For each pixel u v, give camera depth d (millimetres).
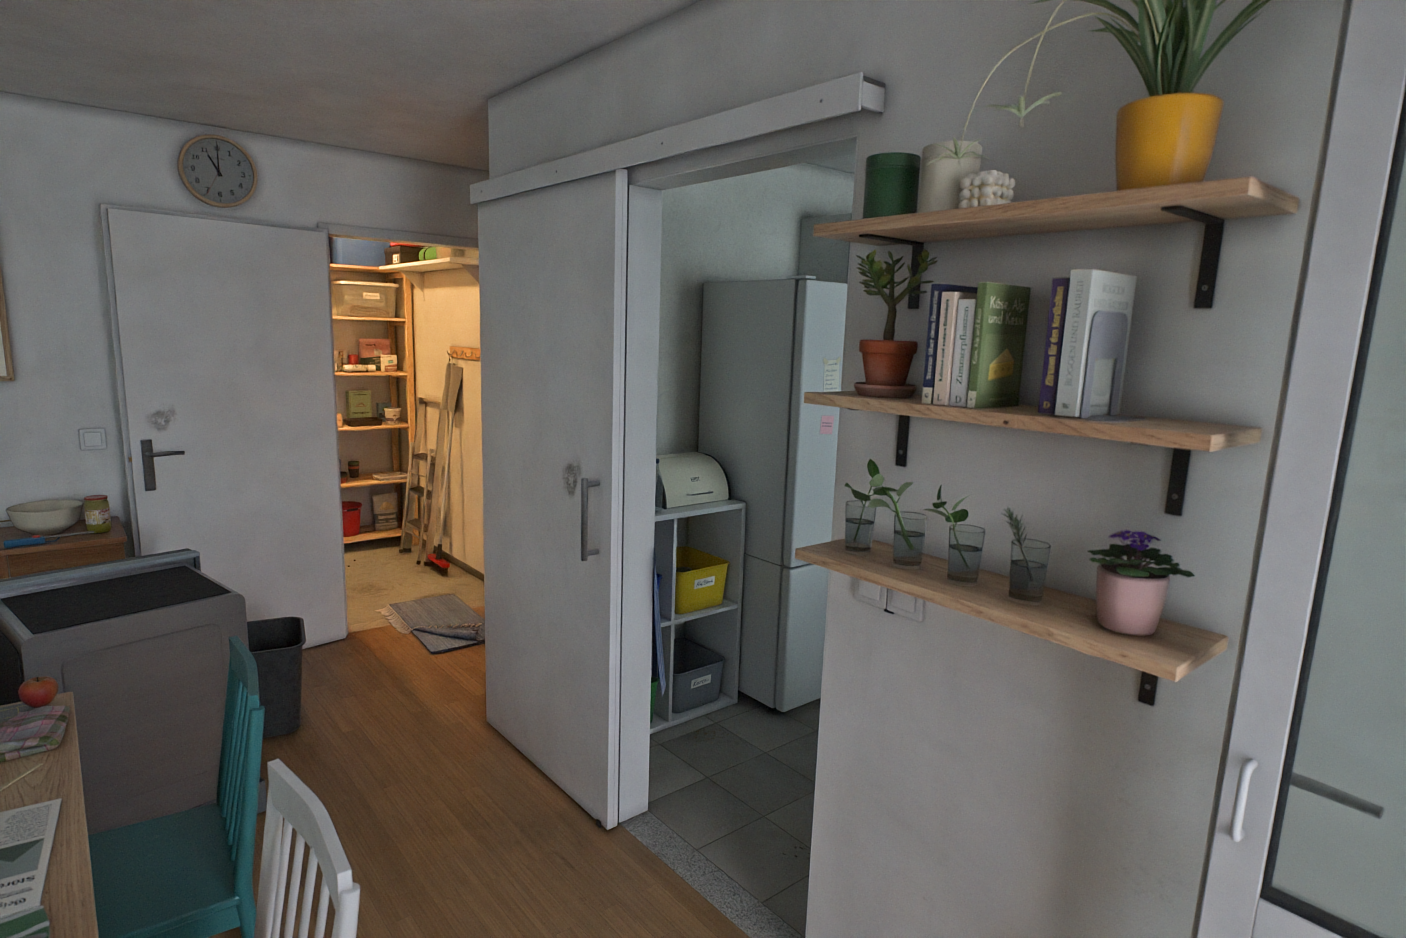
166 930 1573
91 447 3377
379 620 4400
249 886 1646
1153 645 1160
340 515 4033
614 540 2439
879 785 1770
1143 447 1279
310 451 3851
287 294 3672
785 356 3186
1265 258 1131
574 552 2612
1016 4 1374
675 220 3393
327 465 3921
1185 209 1071
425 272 5419
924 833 1686
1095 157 1296
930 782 1662
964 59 1458
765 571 3390
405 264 4986
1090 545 1359
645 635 2604
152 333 3308
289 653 3079
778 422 3249
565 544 2653
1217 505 1205
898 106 1575
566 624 2698
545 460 2708
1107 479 1328
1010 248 1422
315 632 3999
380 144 3718
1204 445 1034
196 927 1604
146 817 2379
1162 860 1314
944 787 1636
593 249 2362
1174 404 1239
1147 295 1255
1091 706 1383
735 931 2196
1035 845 1489
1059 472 1390
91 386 3350
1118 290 1204
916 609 1641
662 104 2144
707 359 3559
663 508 3219
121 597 2412
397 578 5132
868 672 1765
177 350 3383
